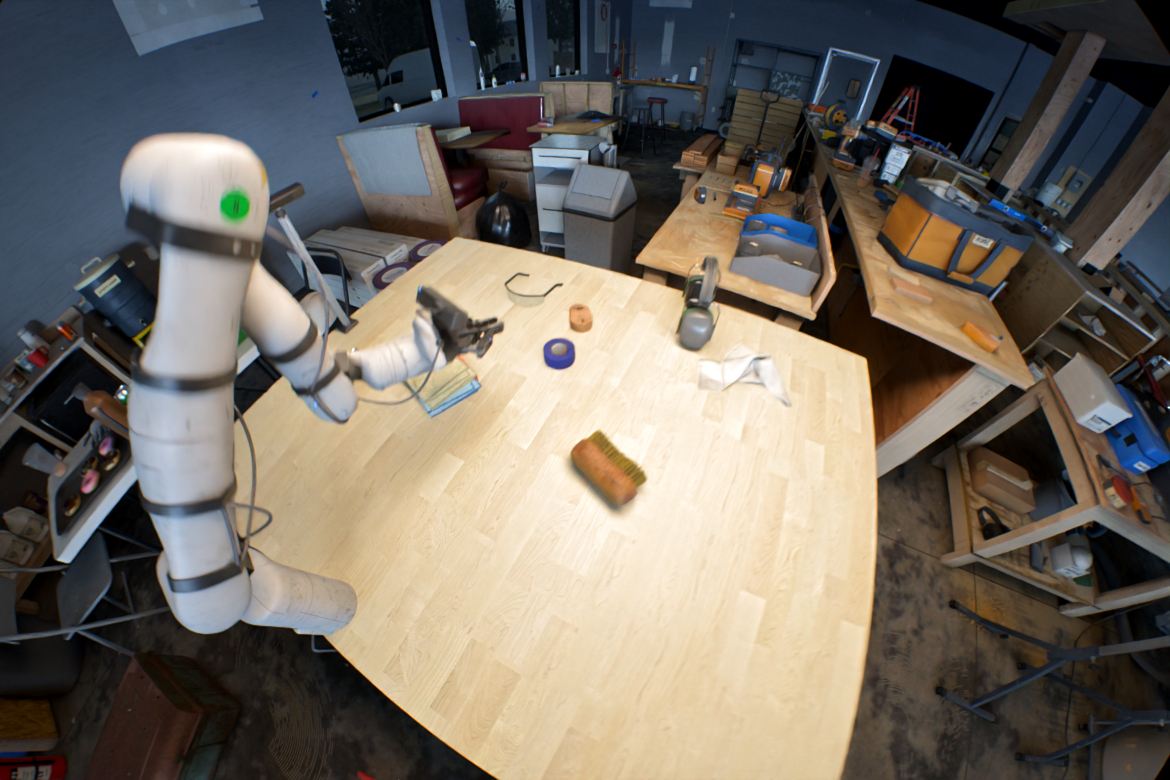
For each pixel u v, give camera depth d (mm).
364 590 526
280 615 348
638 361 839
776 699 404
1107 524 502
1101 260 1039
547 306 983
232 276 198
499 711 419
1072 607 772
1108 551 904
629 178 1693
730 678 432
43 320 976
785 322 1058
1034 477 1286
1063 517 618
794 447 676
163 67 1016
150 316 1417
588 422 735
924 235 785
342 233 2329
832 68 4287
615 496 579
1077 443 633
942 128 4682
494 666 460
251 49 1386
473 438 718
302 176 2215
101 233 1144
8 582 480
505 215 2474
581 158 1953
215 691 843
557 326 926
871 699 862
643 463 672
